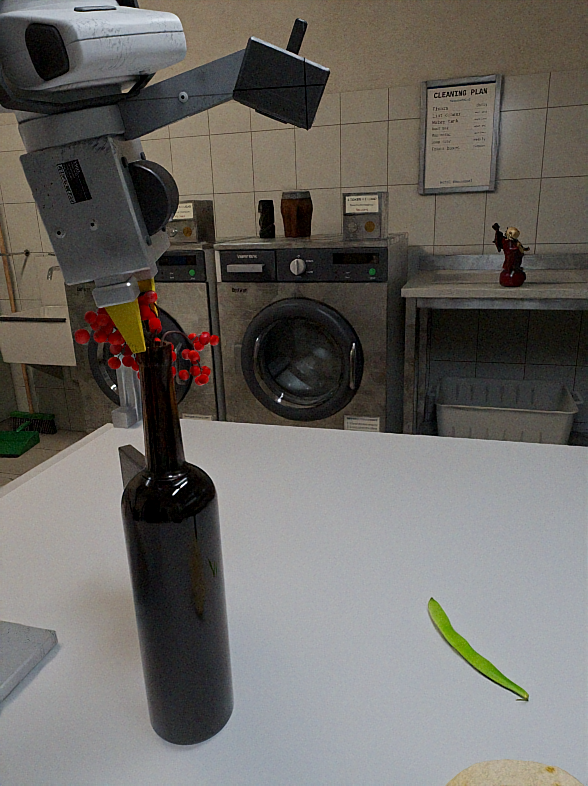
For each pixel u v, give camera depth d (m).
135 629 0.629
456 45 2.234
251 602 0.666
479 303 1.917
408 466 1.000
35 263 3.086
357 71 2.363
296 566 0.730
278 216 2.626
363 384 2.056
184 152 2.667
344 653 0.584
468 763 0.465
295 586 0.692
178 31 0.294
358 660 0.575
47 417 3.266
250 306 2.096
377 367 2.022
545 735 0.486
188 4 2.480
